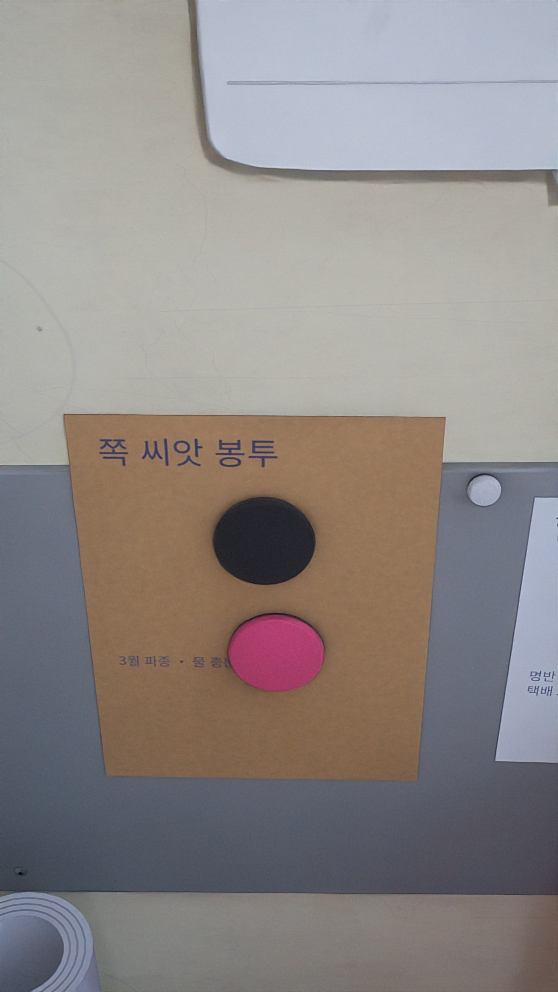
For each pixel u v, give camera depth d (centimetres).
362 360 56.9
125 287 55.3
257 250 54.1
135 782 71.4
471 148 44.2
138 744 69.6
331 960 81.2
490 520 60.6
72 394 58.4
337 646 65.3
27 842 74.5
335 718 68.1
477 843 73.4
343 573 62.6
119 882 76.3
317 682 66.7
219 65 43.3
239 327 56.2
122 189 52.8
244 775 70.8
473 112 43.5
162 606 64.1
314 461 59.0
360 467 59.1
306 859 74.6
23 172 52.5
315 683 66.7
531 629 64.2
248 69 43.3
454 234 53.5
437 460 58.8
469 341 56.2
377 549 61.7
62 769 71.0
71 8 48.8
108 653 66.0
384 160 44.6
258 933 79.9
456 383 57.4
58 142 51.8
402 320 55.8
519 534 61.1
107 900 78.5
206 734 69.1
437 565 62.2
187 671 66.5
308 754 69.7
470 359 56.7
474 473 59.2
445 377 57.3
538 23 41.7
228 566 61.7
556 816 71.9
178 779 71.2
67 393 58.4
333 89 43.4
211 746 69.6
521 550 61.6
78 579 63.4
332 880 75.6
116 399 58.5
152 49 49.6
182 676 66.7
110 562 62.7
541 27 41.8
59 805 72.7
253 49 42.9
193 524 61.2
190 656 66.0
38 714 68.7
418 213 53.0
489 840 73.2
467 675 66.2
